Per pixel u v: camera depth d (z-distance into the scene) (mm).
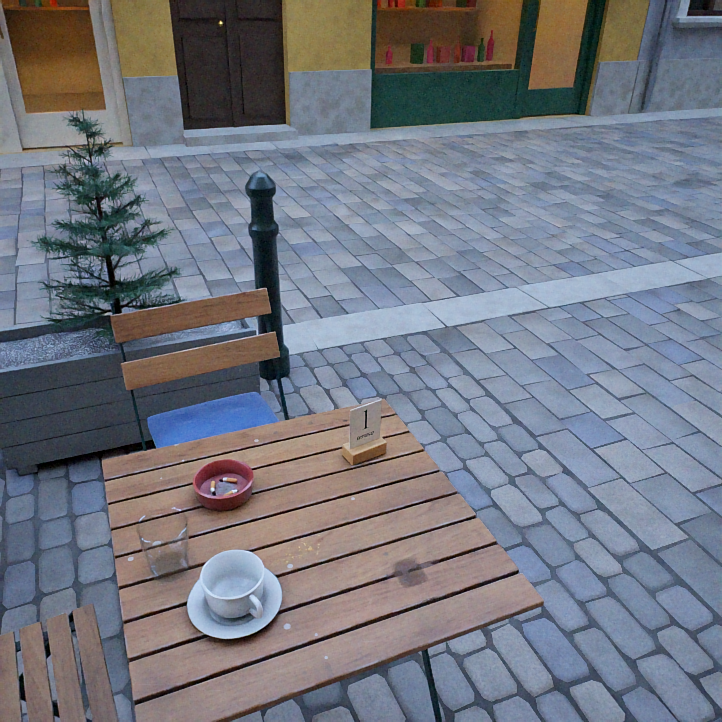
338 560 1076
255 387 2507
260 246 2589
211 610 960
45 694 1131
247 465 1219
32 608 1845
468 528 1144
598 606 1889
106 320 2467
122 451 2442
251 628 947
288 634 955
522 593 1027
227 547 1095
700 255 4289
